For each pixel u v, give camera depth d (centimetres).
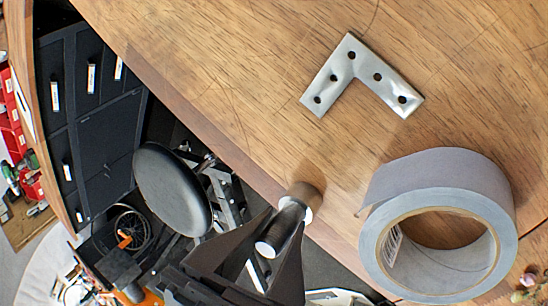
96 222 343.9
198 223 80.9
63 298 301.5
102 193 164.3
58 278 296.8
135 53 28.0
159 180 80.3
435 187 13.9
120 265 109.2
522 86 12.7
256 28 20.0
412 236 21.5
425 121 17.1
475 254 17.4
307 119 21.5
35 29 60.8
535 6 10.1
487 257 15.3
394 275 18.6
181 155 157.8
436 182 14.2
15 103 97.1
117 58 98.9
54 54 70.7
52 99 79.3
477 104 14.8
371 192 17.7
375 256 18.2
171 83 27.1
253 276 180.9
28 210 218.5
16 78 75.2
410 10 14.5
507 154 14.8
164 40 25.0
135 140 162.1
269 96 22.2
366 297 159.0
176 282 14.8
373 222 17.0
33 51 61.0
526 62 11.9
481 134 15.4
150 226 275.1
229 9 20.2
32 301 208.1
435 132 17.1
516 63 12.3
